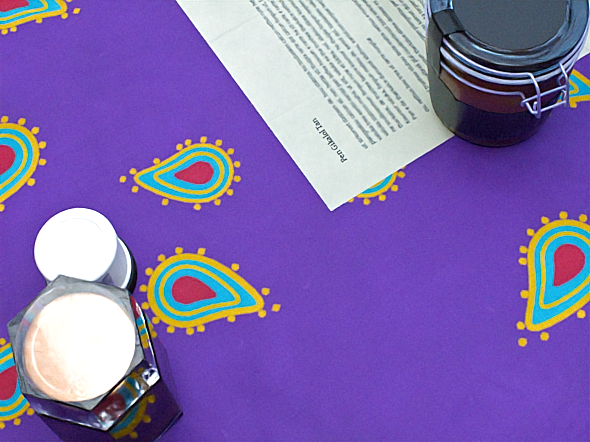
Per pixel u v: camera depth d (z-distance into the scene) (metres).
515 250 0.676
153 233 0.691
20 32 0.758
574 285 0.665
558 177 0.695
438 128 0.712
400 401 0.641
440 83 0.656
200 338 0.662
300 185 0.700
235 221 0.692
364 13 0.750
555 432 0.629
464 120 0.672
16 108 0.732
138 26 0.754
